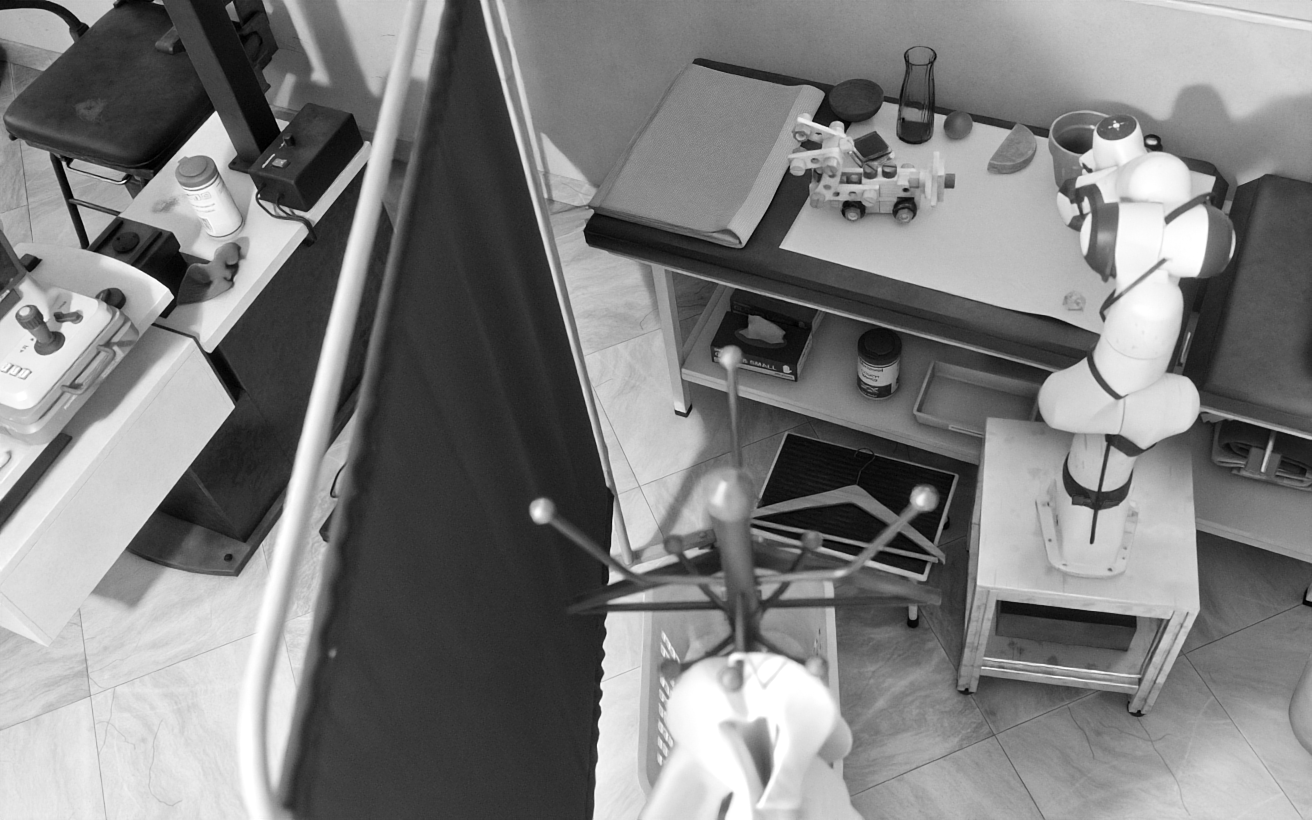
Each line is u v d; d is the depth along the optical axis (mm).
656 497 3157
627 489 3179
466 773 1446
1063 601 2383
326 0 3564
